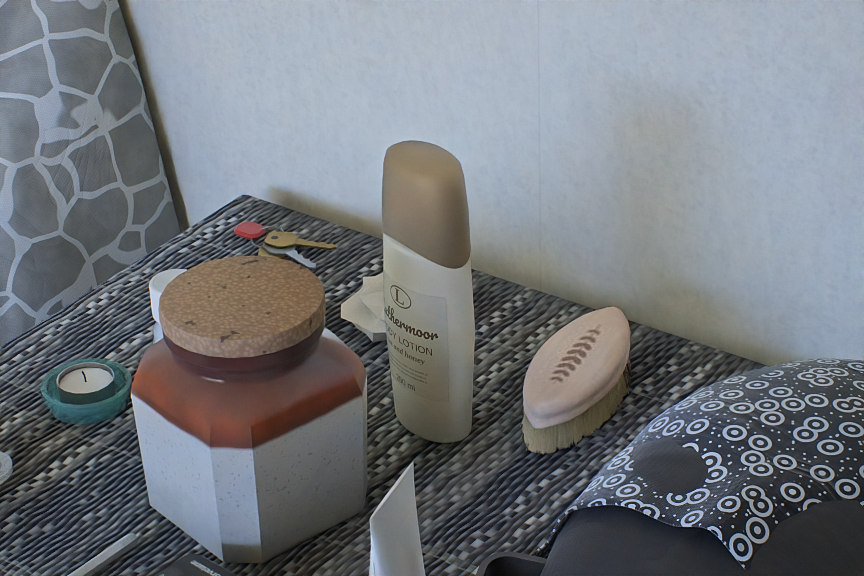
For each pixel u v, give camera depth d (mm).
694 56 1464
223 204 1801
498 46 1559
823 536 1010
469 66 1583
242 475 1293
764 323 1527
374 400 1482
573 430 1420
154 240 1809
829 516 1018
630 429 1443
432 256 1360
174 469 1333
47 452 1442
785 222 1479
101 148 1755
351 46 1642
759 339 1536
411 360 1408
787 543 1007
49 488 1408
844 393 1089
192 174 1807
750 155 1472
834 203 1450
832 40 1397
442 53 1592
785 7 1406
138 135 1781
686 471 1048
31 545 1357
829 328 1496
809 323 1505
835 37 1394
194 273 1335
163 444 1331
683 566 1011
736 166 1483
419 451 1429
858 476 1035
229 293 1314
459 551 1339
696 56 1463
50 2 1728
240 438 1281
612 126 1530
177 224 1824
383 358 1526
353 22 1630
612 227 1570
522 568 1079
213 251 1660
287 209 1712
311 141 1710
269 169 1751
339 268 1632
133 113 1774
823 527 1013
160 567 1335
